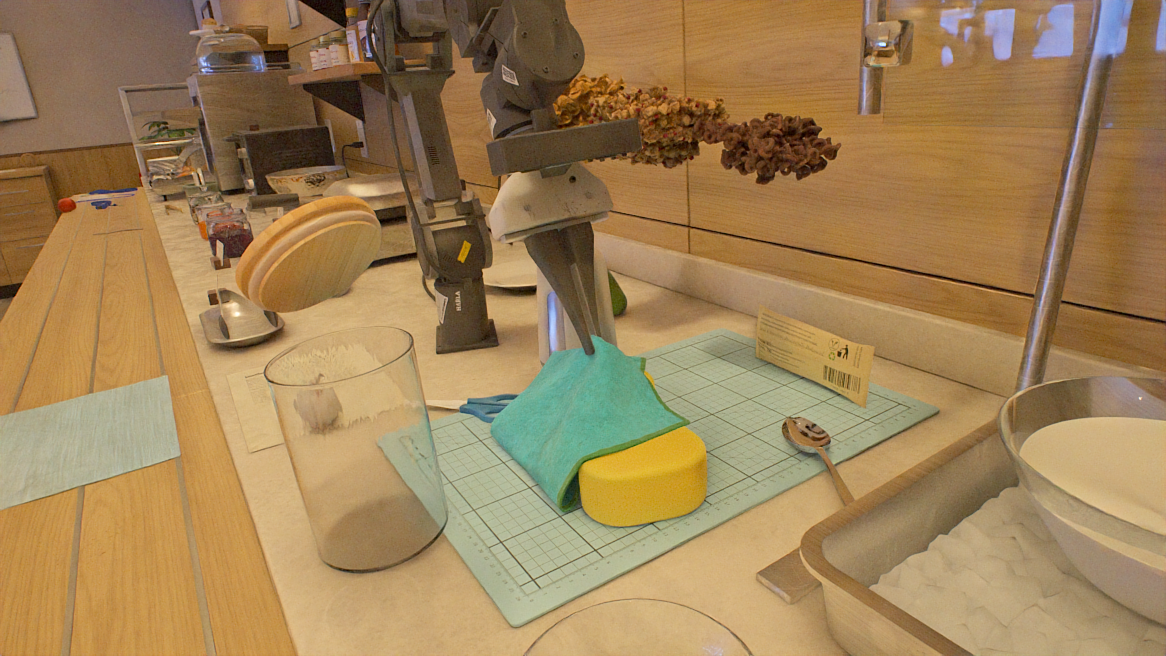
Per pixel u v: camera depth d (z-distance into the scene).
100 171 5.178
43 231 4.771
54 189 5.049
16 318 1.353
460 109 1.597
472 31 0.572
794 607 0.426
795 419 0.620
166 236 1.825
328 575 0.485
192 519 0.650
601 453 0.514
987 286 0.676
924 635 0.323
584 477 0.508
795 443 0.596
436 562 0.490
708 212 0.975
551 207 0.579
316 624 0.440
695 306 0.983
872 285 0.777
